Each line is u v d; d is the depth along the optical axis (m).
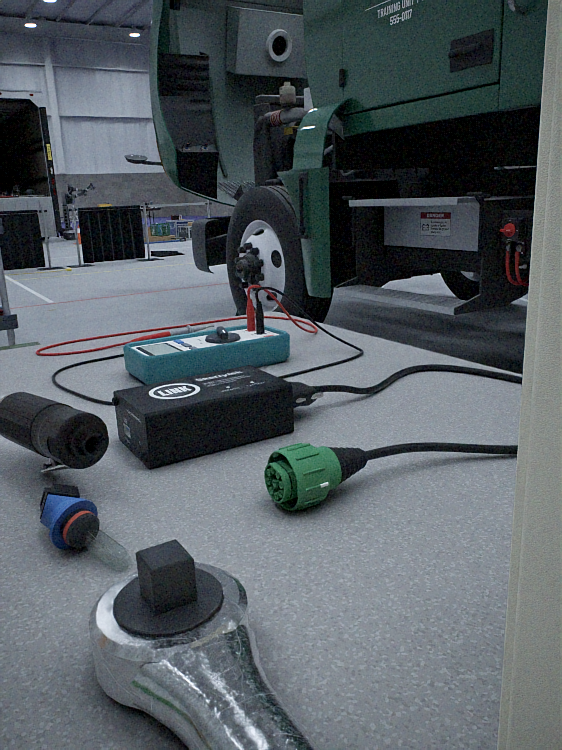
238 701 0.217
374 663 0.274
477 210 2.786
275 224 3.797
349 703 0.253
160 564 0.258
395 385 0.663
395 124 2.942
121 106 34.581
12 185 20.826
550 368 0.124
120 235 10.037
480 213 2.558
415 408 0.591
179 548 0.269
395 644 0.285
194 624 0.253
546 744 0.144
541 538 0.134
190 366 0.704
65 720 0.251
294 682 0.265
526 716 0.147
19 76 31.771
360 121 3.149
